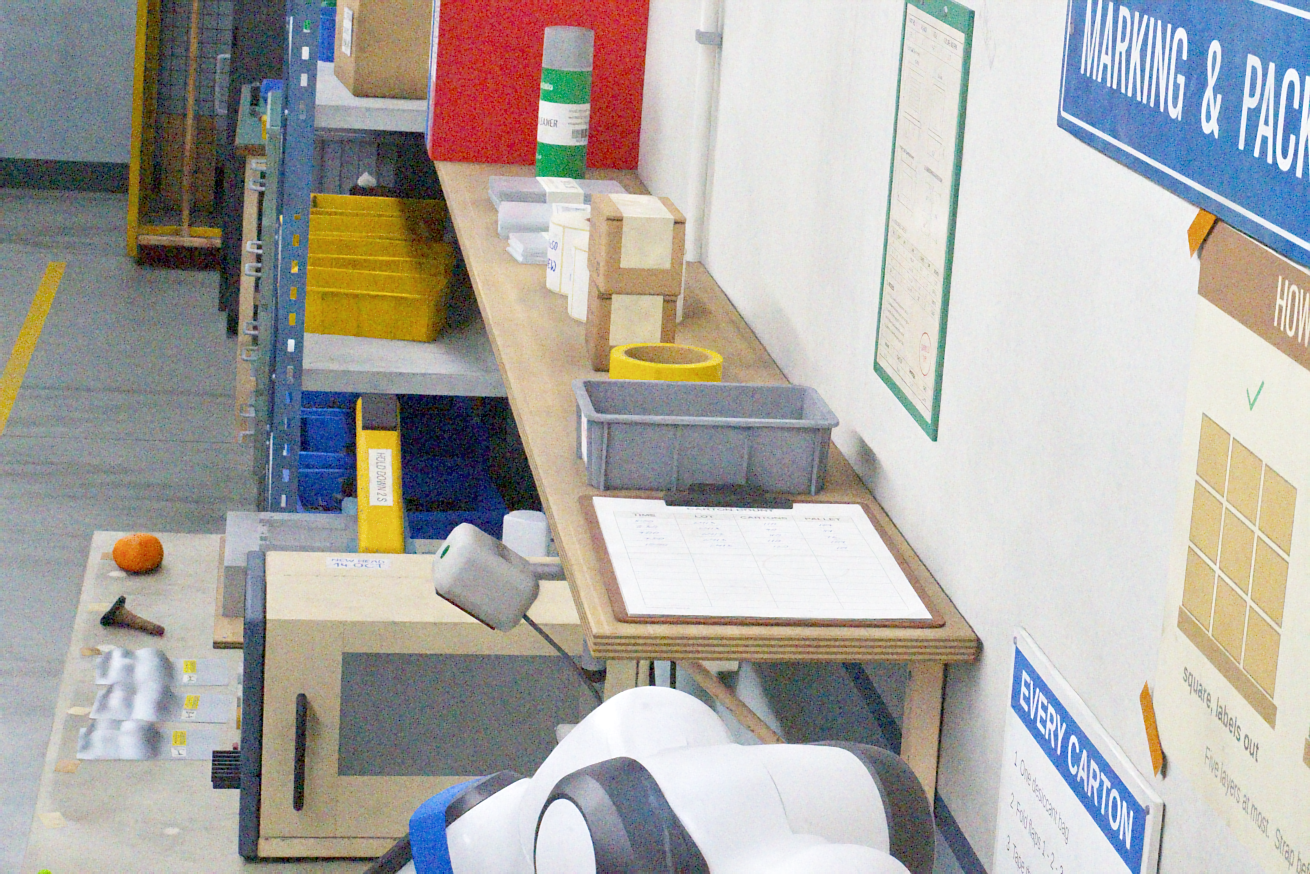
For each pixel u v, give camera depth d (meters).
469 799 1.673
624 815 1.434
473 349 4.520
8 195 10.759
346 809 2.968
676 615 1.962
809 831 1.481
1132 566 1.673
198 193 10.773
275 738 2.935
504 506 4.634
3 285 9.164
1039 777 1.813
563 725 2.545
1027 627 1.889
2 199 10.665
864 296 2.438
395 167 5.800
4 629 5.851
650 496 2.263
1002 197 2.004
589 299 2.772
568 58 3.706
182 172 10.740
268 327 6.804
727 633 1.946
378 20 4.321
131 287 9.327
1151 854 1.593
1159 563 1.625
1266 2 1.463
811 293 2.670
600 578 2.043
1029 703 1.844
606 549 2.106
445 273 4.836
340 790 2.963
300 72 4.202
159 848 2.966
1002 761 1.904
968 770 2.023
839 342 2.533
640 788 1.449
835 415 2.339
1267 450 1.454
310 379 4.285
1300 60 1.412
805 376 2.680
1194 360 1.573
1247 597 1.472
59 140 10.932
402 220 5.181
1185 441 1.581
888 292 2.334
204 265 9.676
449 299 4.885
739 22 3.150
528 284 3.075
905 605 2.033
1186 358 1.595
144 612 3.728
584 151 3.747
